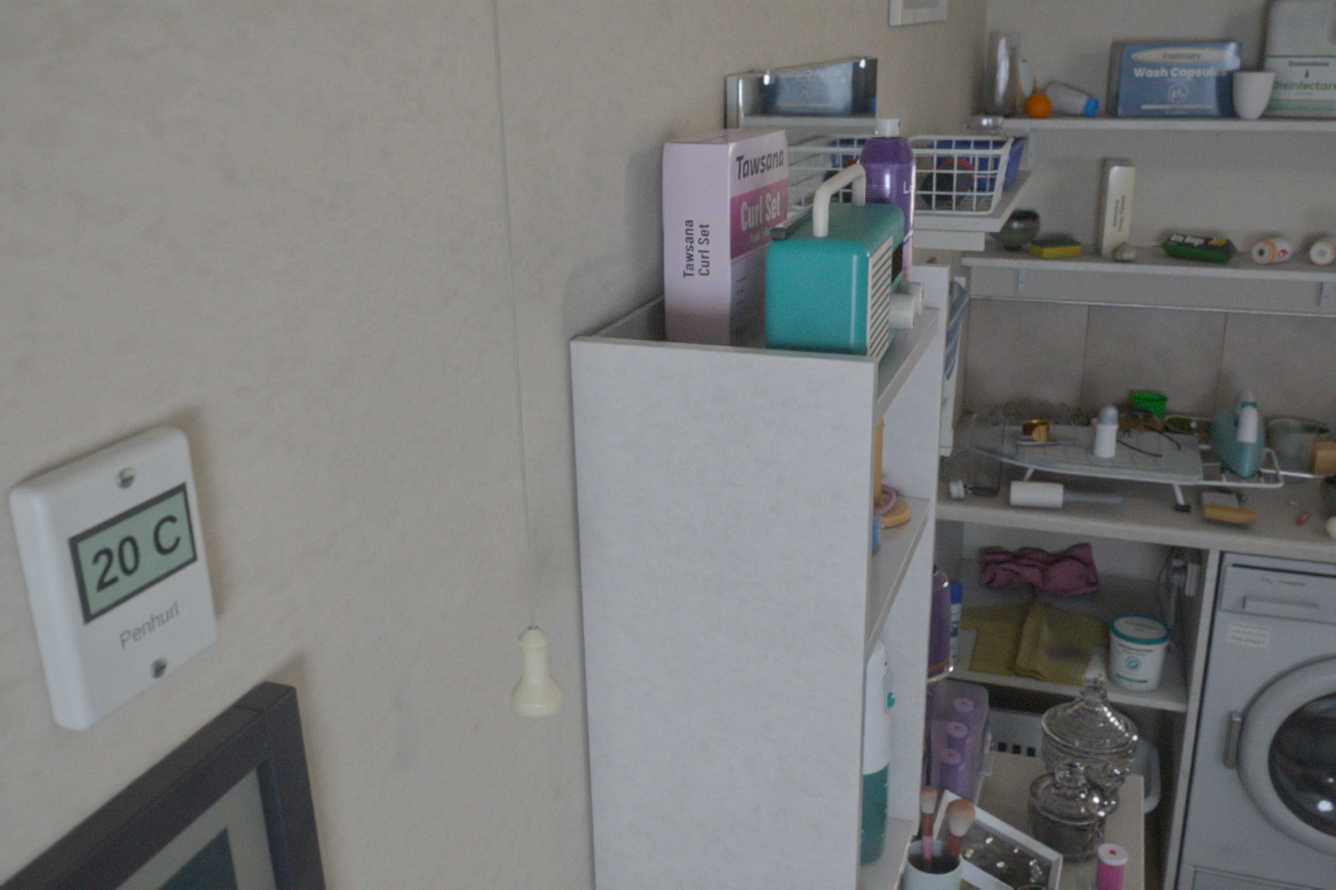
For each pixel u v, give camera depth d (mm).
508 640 760
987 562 3099
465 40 644
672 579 827
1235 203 2765
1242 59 2672
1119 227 2682
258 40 493
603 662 867
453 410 669
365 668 610
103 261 428
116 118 428
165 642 452
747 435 775
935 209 1742
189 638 464
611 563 839
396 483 621
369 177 574
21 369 400
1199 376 2898
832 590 789
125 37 428
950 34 2297
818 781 838
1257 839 2571
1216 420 2613
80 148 414
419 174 615
